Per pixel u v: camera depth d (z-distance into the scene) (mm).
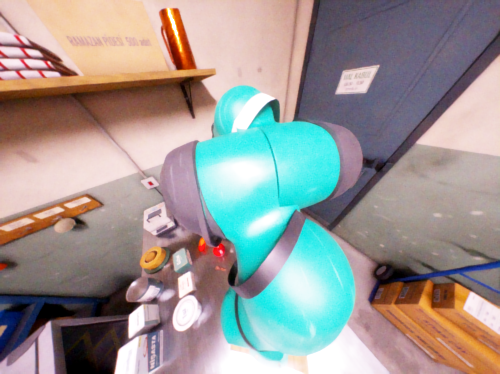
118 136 687
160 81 544
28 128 517
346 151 97
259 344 172
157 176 922
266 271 69
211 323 474
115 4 365
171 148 875
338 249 82
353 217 1237
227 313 227
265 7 759
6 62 323
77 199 714
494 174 569
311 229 90
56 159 604
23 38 319
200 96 810
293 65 1048
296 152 90
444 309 663
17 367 471
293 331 63
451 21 495
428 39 547
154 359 395
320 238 84
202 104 841
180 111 790
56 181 642
